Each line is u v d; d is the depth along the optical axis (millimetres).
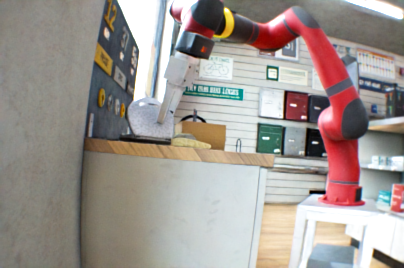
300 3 3268
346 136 983
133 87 1288
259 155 637
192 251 622
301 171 3995
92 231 612
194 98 3953
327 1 3084
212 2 729
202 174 630
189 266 620
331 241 2154
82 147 611
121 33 959
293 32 994
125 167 621
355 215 959
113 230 614
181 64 740
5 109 302
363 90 4098
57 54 432
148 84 2370
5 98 299
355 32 3765
